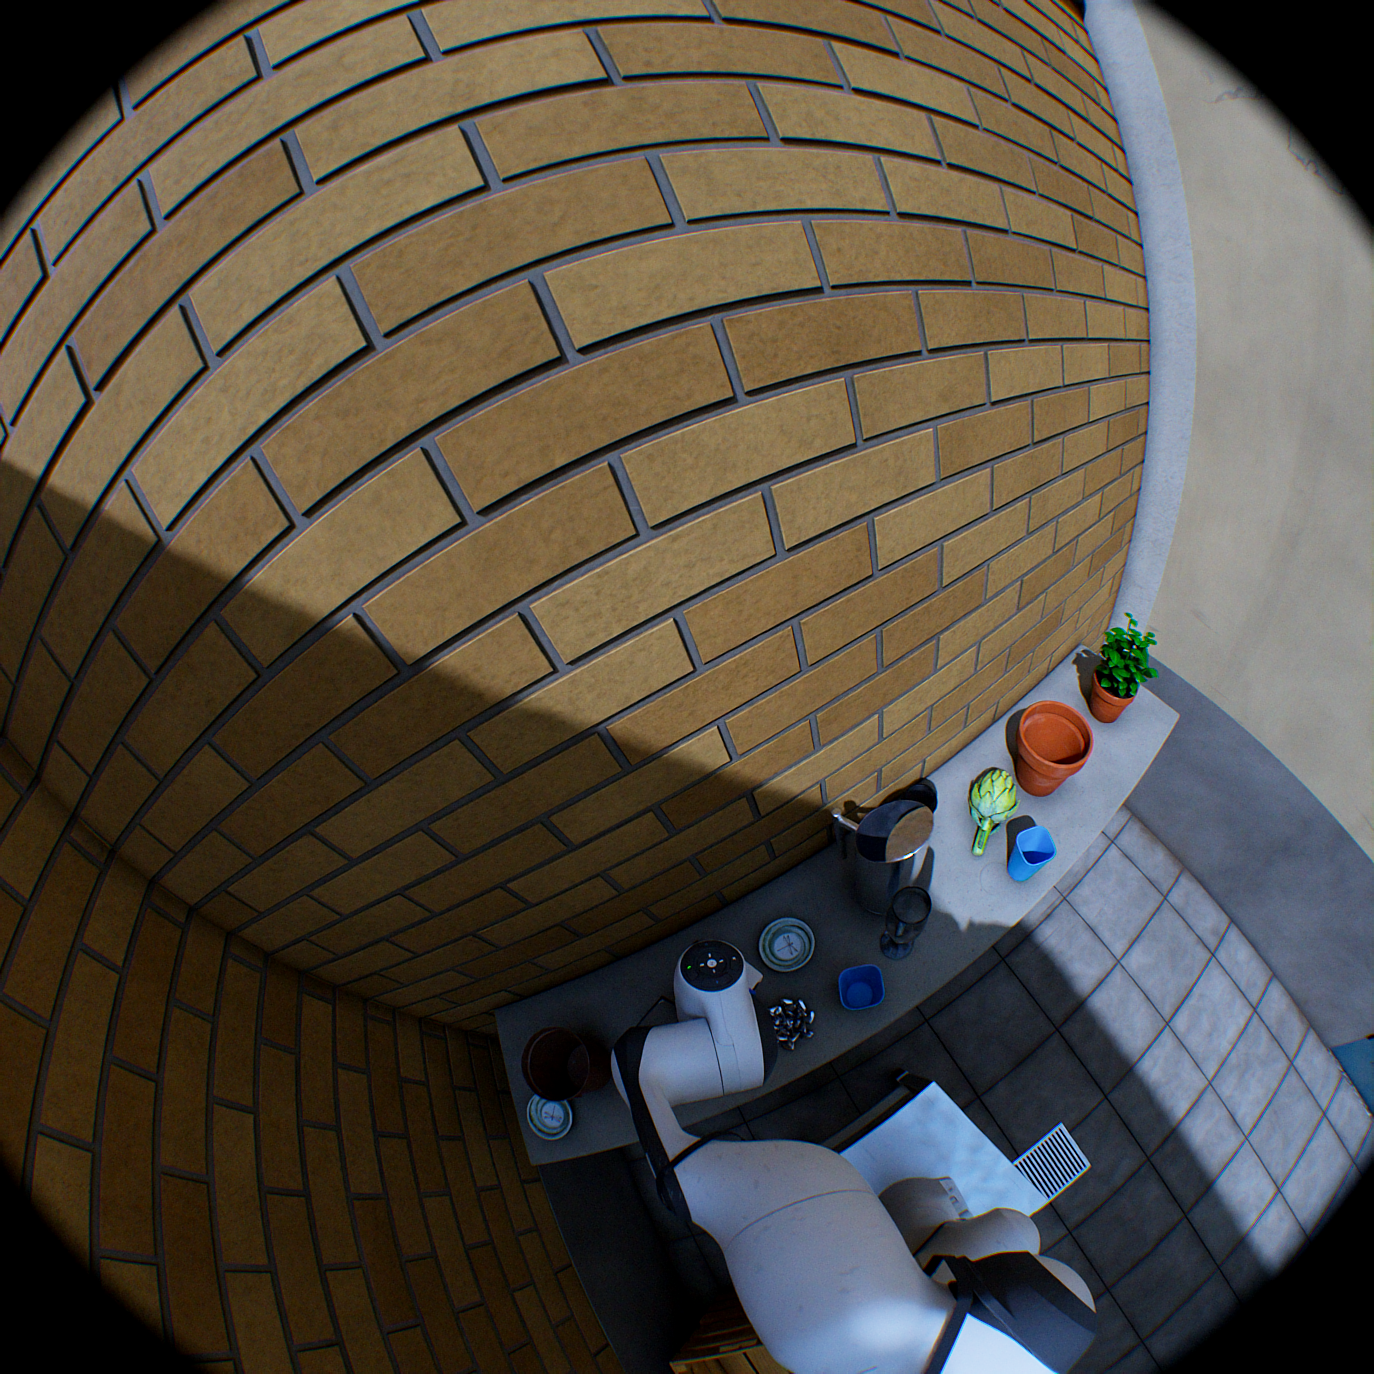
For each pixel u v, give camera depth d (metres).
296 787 0.328
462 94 0.085
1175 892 0.765
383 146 0.094
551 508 0.302
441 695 0.347
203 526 0.185
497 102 0.100
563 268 0.205
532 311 0.216
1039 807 0.660
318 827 0.360
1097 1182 0.325
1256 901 0.472
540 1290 0.290
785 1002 0.599
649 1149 0.231
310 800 0.341
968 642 0.612
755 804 0.615
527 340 0.227
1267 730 0.450
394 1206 0.277
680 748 0.491
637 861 0.584
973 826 0.697
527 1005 0.717
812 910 0.708
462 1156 0.475
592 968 0.741
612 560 0.346
